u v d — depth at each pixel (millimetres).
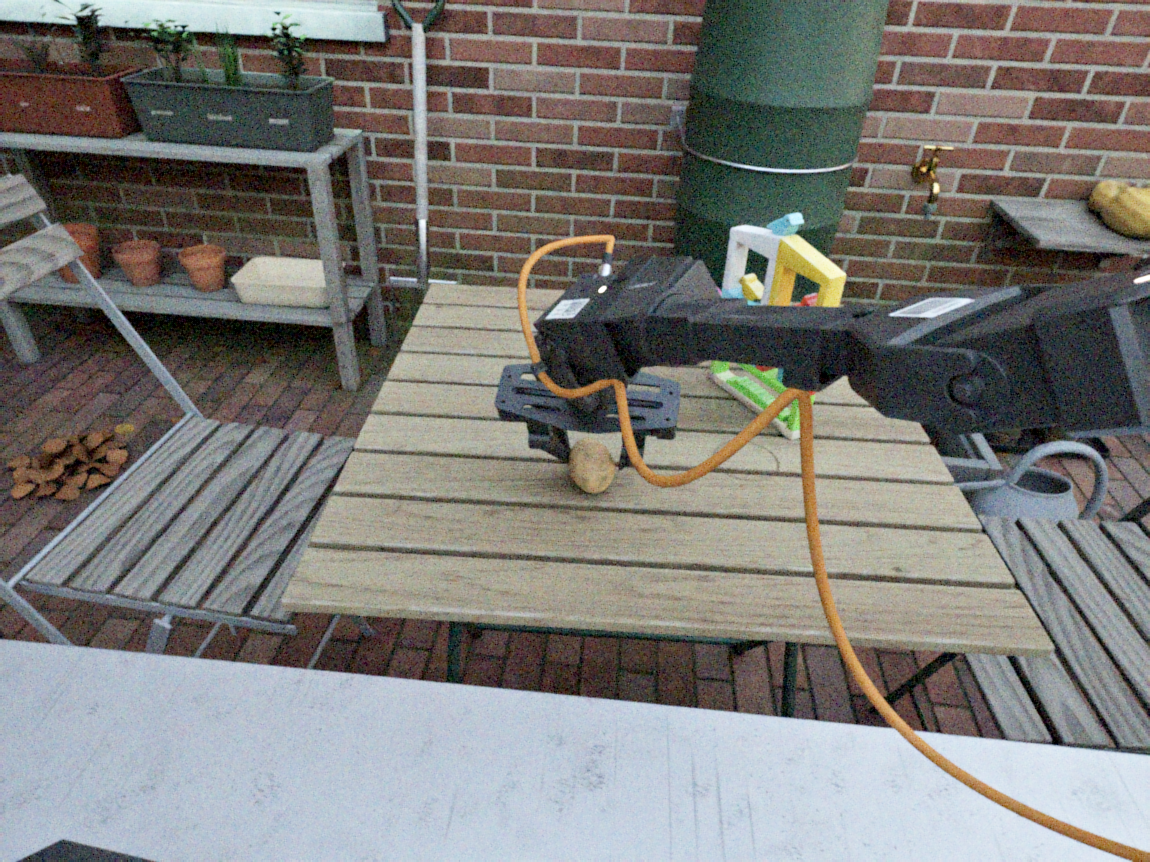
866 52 1459
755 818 462
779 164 1535
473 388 846
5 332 2320
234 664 541
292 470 1049
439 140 2000
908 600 605
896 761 497
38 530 1621
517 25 1824
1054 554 962
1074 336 219
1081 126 1826
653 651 1413
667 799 470
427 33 1855
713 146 1582
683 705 1317
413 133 1997
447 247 2171
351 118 1991
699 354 396
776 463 750
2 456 1823
